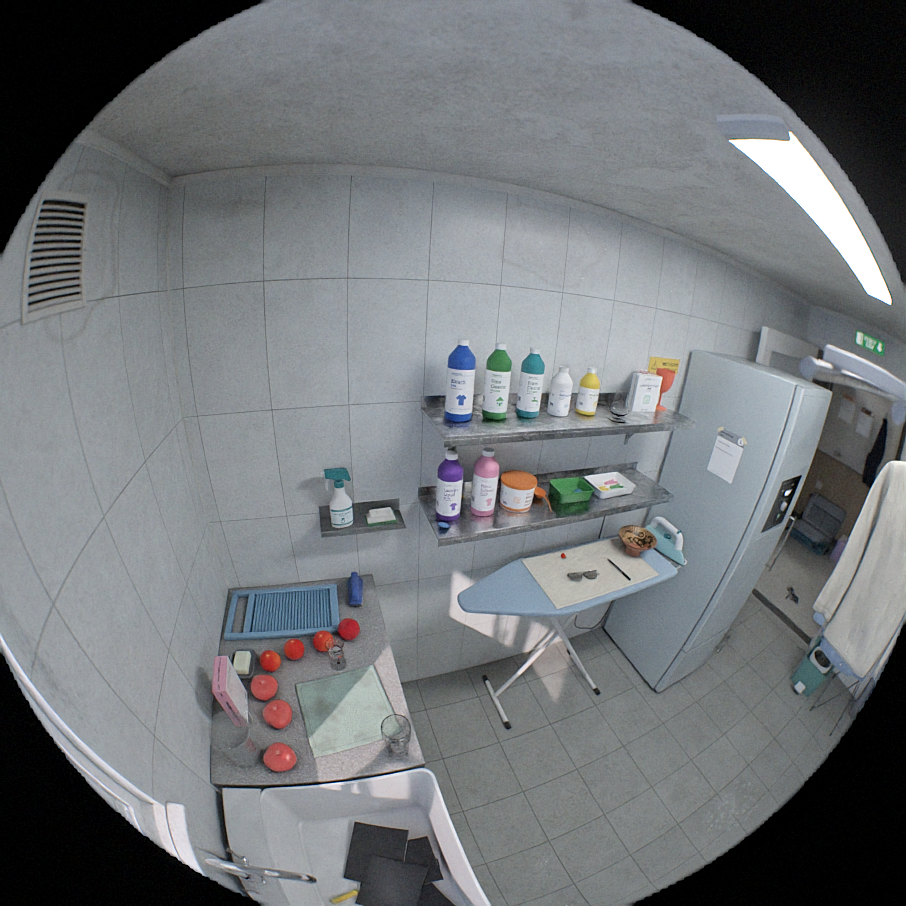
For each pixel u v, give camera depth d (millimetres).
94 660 408
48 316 357
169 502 900
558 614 1328
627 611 2080
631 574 1513
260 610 1258
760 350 1607
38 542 337
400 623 1712
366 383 1210
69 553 419
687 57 215
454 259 1126
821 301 1570
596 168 793
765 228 824
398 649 1791
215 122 489
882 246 312
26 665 205
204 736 748
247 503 1242
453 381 1130
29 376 329
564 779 1395
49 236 295
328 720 915
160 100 308
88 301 485
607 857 946
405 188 988
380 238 1034
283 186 880
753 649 1989
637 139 559
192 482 1105
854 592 593
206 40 178
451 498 1260
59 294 375
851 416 2733
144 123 366
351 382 1193
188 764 589
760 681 1727
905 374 1082
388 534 1477
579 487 1549
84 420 506
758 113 262
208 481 1164
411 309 1155
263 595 1326
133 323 694
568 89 426
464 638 1908
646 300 1402
